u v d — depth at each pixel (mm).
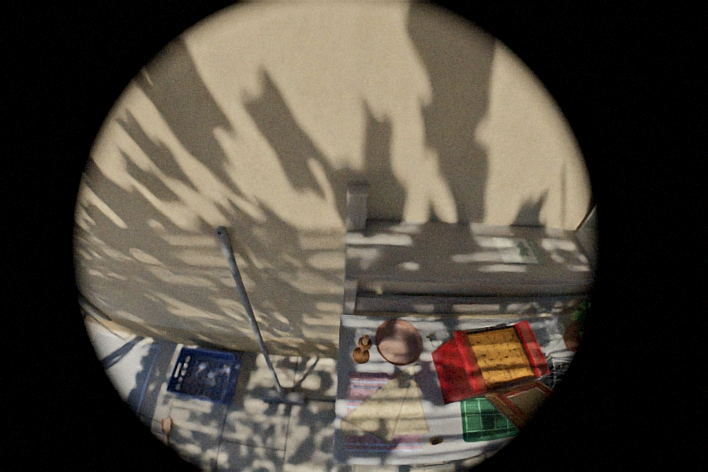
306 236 627
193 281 858
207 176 494
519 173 440
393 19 275
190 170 483
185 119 396
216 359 1530
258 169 477
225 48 309
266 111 386
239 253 703
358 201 465
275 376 1128
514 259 464
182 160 464
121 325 1474
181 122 401
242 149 443
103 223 631
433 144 414
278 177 490
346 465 1143
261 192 522
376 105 371
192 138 426
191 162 468
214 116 393
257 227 611
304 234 621
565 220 520
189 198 544
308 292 863
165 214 590
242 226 611
